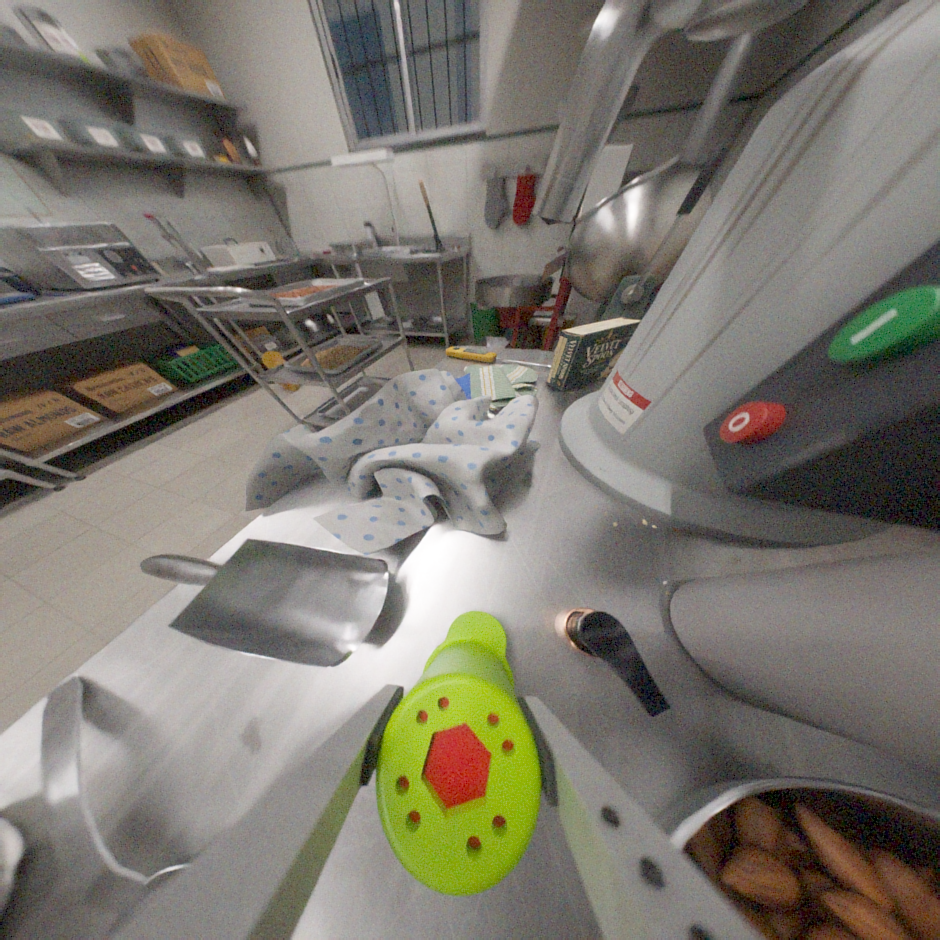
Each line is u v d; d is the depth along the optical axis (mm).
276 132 1902
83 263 1270
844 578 85
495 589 169
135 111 1557
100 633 865
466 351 435
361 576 158
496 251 2113
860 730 81
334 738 56
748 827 85
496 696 64
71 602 945
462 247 2150
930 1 70
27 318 1133
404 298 2708
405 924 90
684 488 187
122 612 910
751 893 73
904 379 64
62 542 1139
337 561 167
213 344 1928
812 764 110
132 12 1449
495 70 1412
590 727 122
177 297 811
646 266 775
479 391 337
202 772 118
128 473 1456
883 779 107
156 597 942
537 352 453
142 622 165
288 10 1449
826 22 888
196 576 162
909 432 65
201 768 119
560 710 126
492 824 52
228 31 1575
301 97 1715
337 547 197
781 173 95
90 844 95
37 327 1160
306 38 1510
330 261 2074
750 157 109
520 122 1534
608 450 222
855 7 757
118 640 158
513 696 71
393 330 2511
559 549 187
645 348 170
